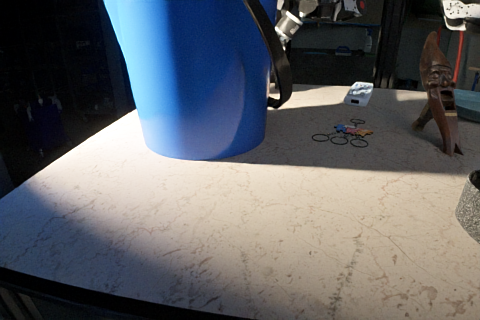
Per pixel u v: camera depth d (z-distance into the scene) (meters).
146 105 0.403
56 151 2.262
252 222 0.297
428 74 0.458
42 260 0.246
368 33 3.073
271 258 0.254
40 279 0.231
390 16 0.922
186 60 0.347
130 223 0.296
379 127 0.545
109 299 0.223
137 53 0.364
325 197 0.337
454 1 0.767
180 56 0.345
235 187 0.357
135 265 0.246
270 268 0.244
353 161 0.419
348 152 0.446
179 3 0.313
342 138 0.496
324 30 3.144
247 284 0.229
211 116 0.389
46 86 3.912
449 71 0.453
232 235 0.280
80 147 0.467
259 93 0.417
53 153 2.229
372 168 0.400
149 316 0.224
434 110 0.455
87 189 0.354
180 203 0.328
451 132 0.441
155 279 0.233
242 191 0.349
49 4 3.492
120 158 0.430
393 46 0.958
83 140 2.458
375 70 1.031
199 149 0.413
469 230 0.272
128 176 0.382
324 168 0.400
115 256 0.255
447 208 0.314
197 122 0.390
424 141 0.487
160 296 0.218
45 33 3.667
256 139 0.456
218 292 0.222
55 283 0.229
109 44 2.235
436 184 0.361
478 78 2.821
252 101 0.411
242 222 0.298
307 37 3.212
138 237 0.277
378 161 0.419
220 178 0.377
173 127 0.399
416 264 0.243
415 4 2.730
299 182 0.368
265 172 0.391
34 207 0.318
